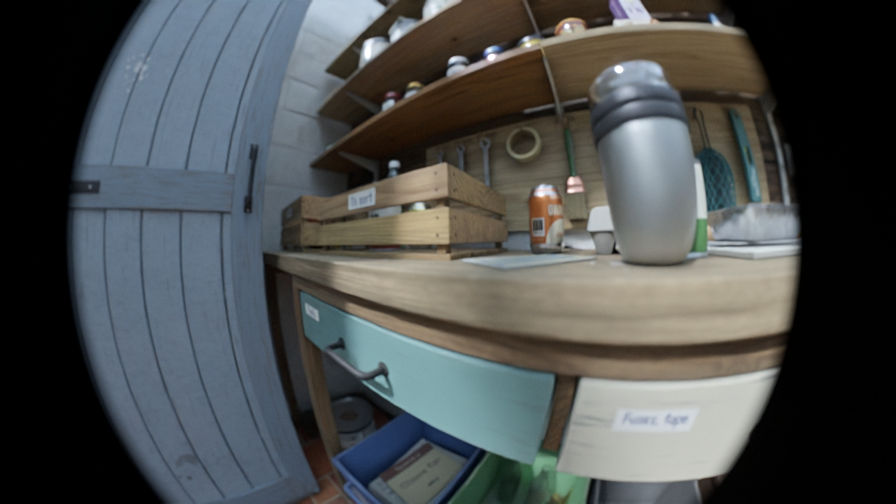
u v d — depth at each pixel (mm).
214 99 314
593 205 475
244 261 410
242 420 333
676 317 75
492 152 651
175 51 180
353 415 737
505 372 161
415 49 651
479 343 180
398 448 635
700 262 107
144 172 191
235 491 222
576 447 114
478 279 161
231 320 373
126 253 162
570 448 117
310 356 471
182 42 187
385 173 994
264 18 358
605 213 268
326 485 491
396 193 356
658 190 109
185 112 257
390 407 994
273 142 842
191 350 274
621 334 97
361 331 286
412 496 418
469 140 700
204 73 272
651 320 86
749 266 51
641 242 128
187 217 296
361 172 1111
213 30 248
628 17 222
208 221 340
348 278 271
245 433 326
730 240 119
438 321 207
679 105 90
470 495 389
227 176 371
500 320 149
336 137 1135
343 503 428
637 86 105
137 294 179
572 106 502
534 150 530
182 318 270
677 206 100
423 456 593
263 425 377
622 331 97
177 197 269
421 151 853
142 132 170
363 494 340
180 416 197
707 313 60
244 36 329
